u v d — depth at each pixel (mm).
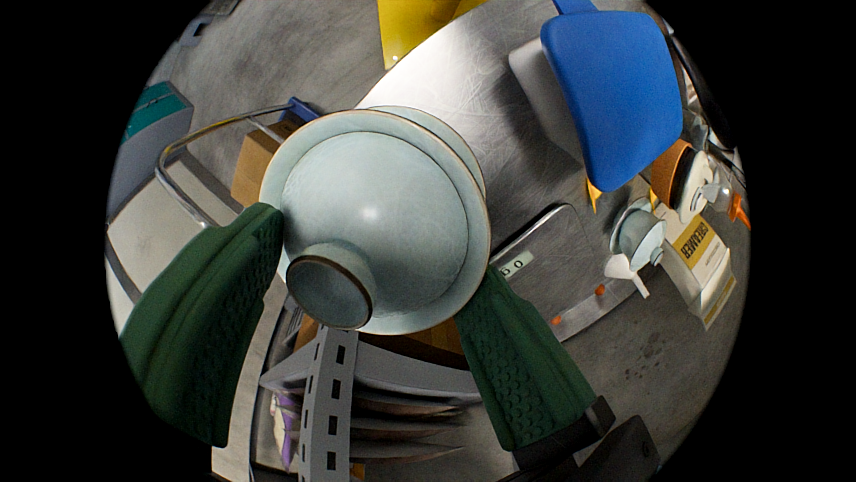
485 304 72
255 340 721
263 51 464
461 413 434
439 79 130
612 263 271
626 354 237
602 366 268
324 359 160
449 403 365
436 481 300
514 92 135
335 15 449
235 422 346
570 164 177
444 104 144
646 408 121
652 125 64
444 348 371
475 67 122
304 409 128
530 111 145
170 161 467
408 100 141
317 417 115
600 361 278
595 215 221
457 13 496
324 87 701
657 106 52
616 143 80
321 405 126
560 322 389
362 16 483
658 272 250
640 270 281
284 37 454
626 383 199
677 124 52
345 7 428
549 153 171
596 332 323
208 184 776
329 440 105
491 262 231
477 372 60
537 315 60
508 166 181
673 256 157
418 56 116
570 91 67
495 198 203
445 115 150
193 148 647
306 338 386
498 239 238
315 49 557
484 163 179
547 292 284
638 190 192
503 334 58
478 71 125
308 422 111
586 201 207
